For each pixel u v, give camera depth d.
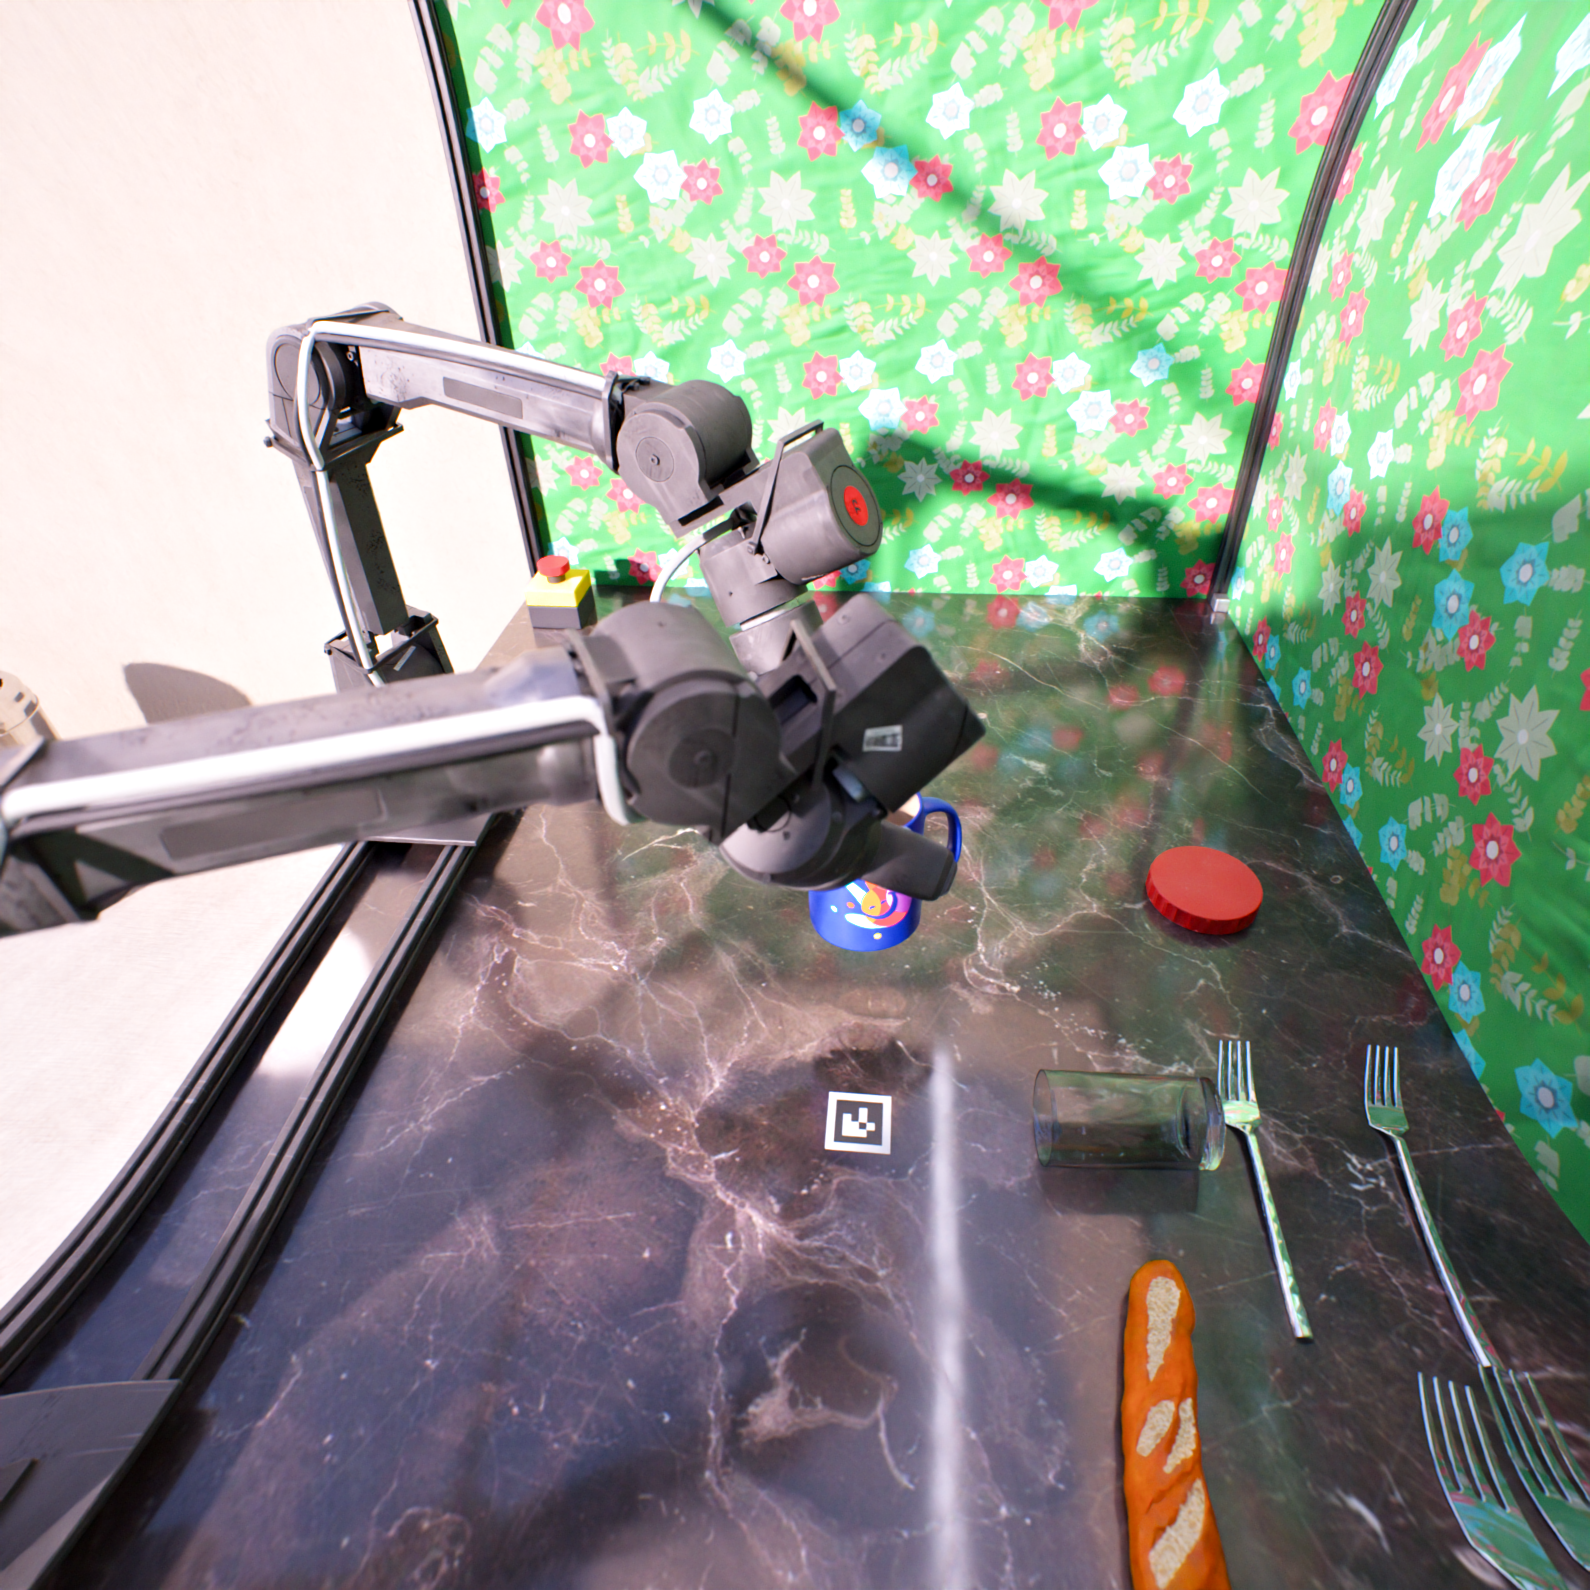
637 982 0.742
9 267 1.597
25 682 2.148
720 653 0.317
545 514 1.261
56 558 1.933
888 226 1.006
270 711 0.291
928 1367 0.514
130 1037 1.768
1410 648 0.765
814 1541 0.450
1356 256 0.877
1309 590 0.966
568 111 0.965
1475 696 0.672
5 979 1.894
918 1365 0.516
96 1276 0.564
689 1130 0.638
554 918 0.801
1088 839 0.864
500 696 0.299
